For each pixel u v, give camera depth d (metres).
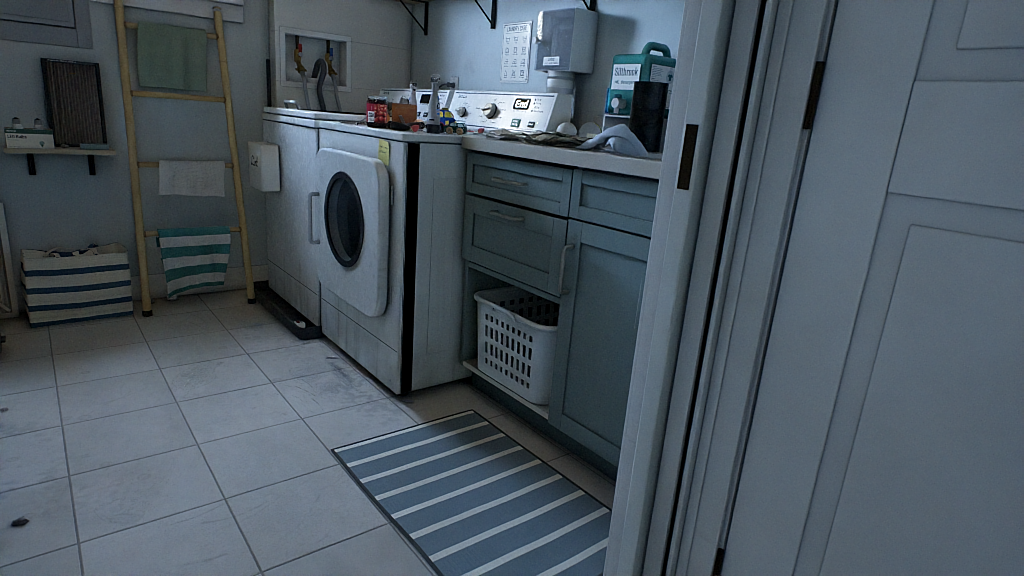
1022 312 0.692
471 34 2.903
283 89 2.993
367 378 2.264
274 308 2.798
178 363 2.264
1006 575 0.732
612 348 1.585
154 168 2.817
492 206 1.917
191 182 2.776
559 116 2.219
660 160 1.425
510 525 1.509
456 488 1.640
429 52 3.211
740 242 0.936
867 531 0.855
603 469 1.767
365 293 2.086
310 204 2.304
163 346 2.403
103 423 1.825
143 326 2.588
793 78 0.849
